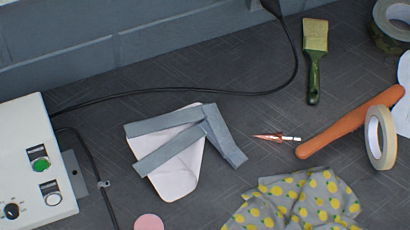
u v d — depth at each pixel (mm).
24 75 1206
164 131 1193
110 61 1275
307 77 1290
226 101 1255
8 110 1033
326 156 1193
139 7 1182
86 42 1207
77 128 1217
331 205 1114
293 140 1211
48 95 1256
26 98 1046
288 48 1329
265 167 1179
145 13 1202
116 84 1273
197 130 1187
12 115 1028
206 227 1113
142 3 1177
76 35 1175
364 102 1260
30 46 1150
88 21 1158
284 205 1128
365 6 1398
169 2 1204
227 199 1143
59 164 1042
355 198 1138
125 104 1248
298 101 1259
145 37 1258
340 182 1147
